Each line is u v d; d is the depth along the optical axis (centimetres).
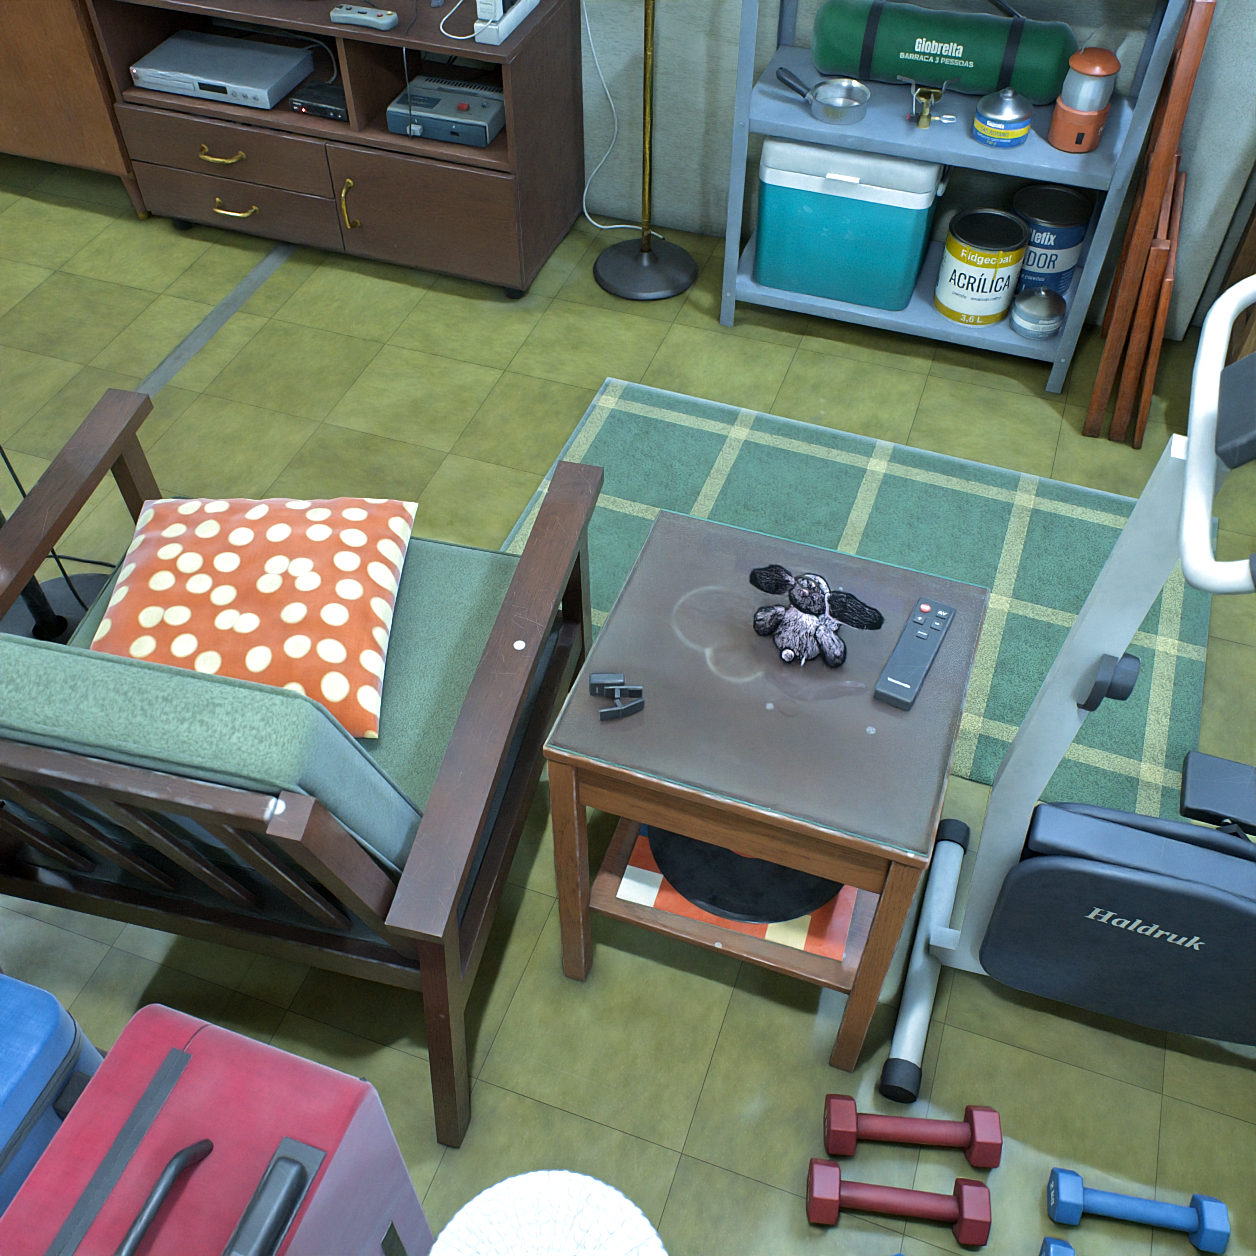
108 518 249.0
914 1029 173.5
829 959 165.5
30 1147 119.7
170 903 160.3
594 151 311.0
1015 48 246.4
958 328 273.2
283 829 107.8
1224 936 148.4
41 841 150.8
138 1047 112.2
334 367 281.3
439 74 297.5
